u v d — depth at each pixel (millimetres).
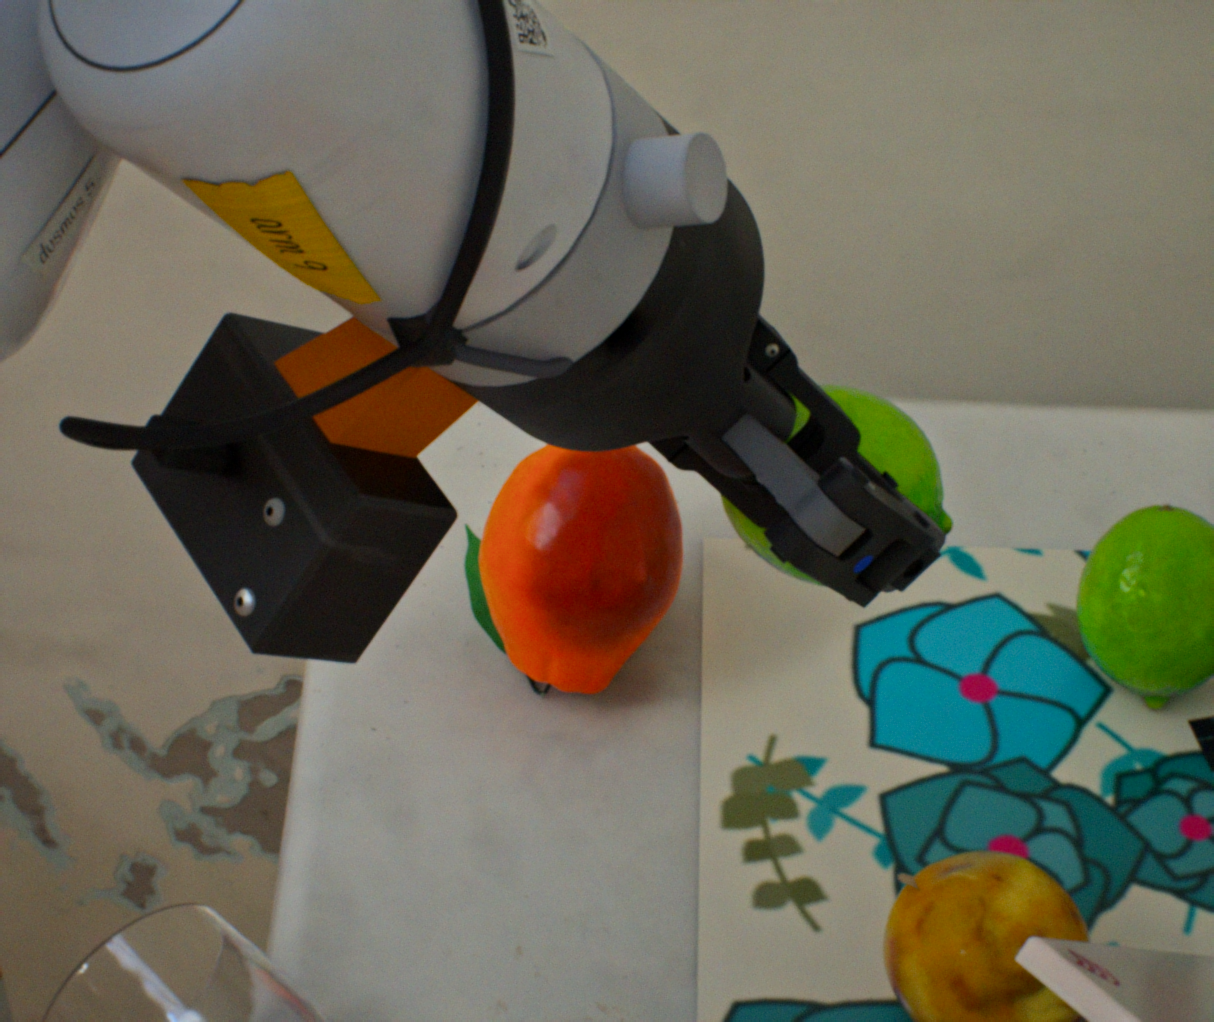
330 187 528
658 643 923
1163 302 1077
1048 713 903
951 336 1092
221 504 627
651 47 999
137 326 1098
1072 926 788
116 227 1063
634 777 883
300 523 609
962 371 1104
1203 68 999
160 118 506
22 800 1307
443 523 620
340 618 623
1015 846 865
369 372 579
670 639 924
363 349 622
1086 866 860
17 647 1232
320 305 1088
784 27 992
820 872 856
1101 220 1049
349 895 848
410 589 937
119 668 1240
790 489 643
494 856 859
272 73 500
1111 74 1002
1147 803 878
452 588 938
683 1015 820
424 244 551
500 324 582
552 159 560
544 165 559
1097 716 903
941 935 783
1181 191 1038
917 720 900
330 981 825
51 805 1309
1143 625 875
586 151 570
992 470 984
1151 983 731
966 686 911
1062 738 896
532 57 553
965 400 1115
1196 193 1039
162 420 618
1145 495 977
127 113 508
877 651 921
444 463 980
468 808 872
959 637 926
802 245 1062
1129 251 1059
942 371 1105
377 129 521
